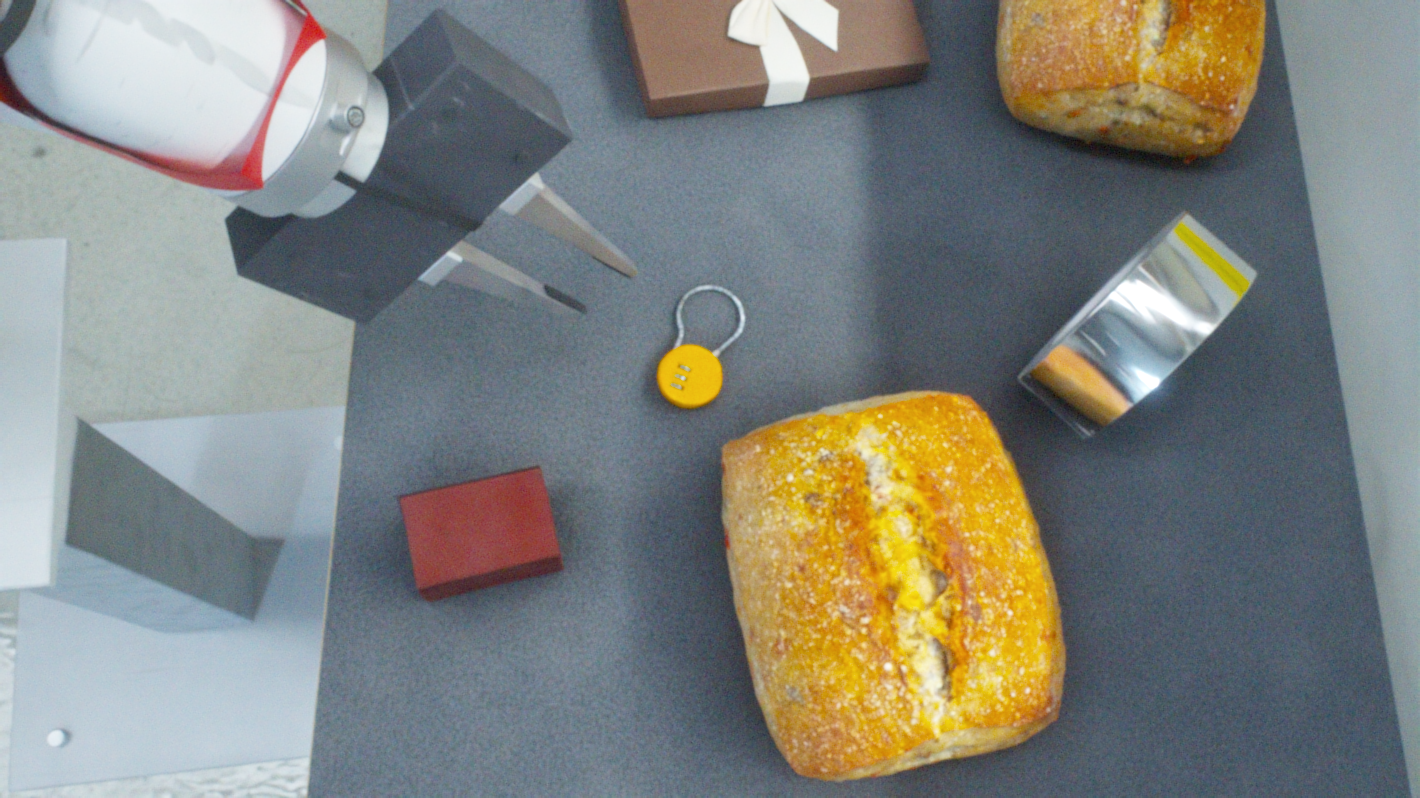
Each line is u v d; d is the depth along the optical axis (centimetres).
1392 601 76.4
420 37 46.0
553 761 61.6
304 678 131.5
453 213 50.6
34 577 66.0
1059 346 61.8
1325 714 67.5
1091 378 61.6
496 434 66.5
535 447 66.6
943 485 58.6
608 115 73.6
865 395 70.0
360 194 47.6
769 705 59.3
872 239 73.2
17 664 128.3
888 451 59.9
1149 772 65.2
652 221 71.8
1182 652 67.6
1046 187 75.9
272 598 133.7
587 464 66.6
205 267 145.9
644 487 66.6
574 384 68.0
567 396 67.7
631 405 68.0
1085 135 74.8
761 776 62.6
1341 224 83.0
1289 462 72.1
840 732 56.8
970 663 56.5
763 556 59.0
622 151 73.0
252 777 128.9
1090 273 74.4
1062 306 73.4
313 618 133.6
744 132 74.4
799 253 72.3
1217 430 72.2
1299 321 75.2
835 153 74.8
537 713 62.2
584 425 67.3
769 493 59.9
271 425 139.6
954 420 62.1
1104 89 71.0
